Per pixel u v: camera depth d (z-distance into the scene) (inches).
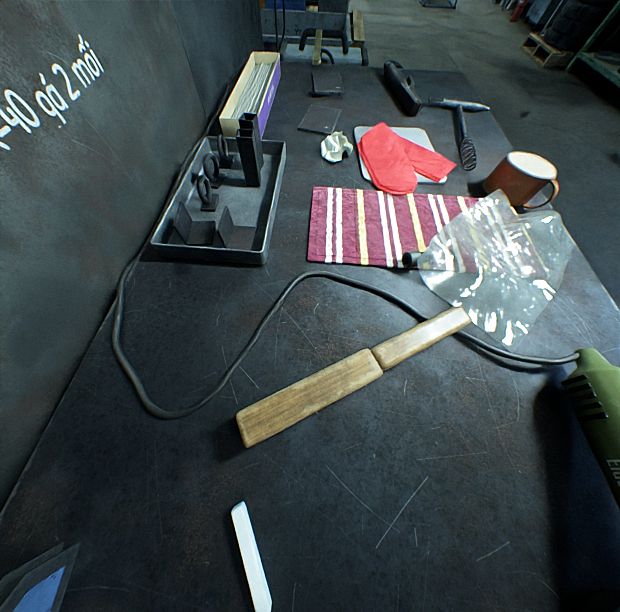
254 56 23.32
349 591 6.83
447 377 9.87
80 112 10.75
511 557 7.25
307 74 24.94
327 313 11.20
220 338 10.47
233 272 12.23
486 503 7.88
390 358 8.71
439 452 8.55
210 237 12.97
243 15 30.35
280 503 7.75
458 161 17.67
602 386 8.01
